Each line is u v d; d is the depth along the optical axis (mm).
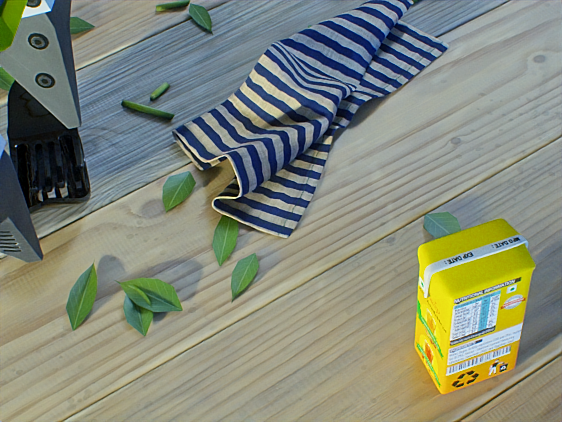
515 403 710
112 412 720
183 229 816
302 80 873
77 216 830
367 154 856
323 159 853
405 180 837
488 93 892
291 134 836
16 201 420
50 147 877
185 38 953
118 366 743
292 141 836
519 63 913
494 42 931
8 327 767
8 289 789
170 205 829
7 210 411
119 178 852
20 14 407
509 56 919
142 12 978
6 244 435
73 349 753
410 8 964
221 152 854
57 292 785
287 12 969
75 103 493
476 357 697
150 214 827
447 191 828
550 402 710
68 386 735
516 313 677
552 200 817
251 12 971
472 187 834
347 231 808
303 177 842
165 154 866
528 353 734
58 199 781
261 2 979
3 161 408
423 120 876
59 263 801
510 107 881
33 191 779
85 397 728
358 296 770
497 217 810
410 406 713
